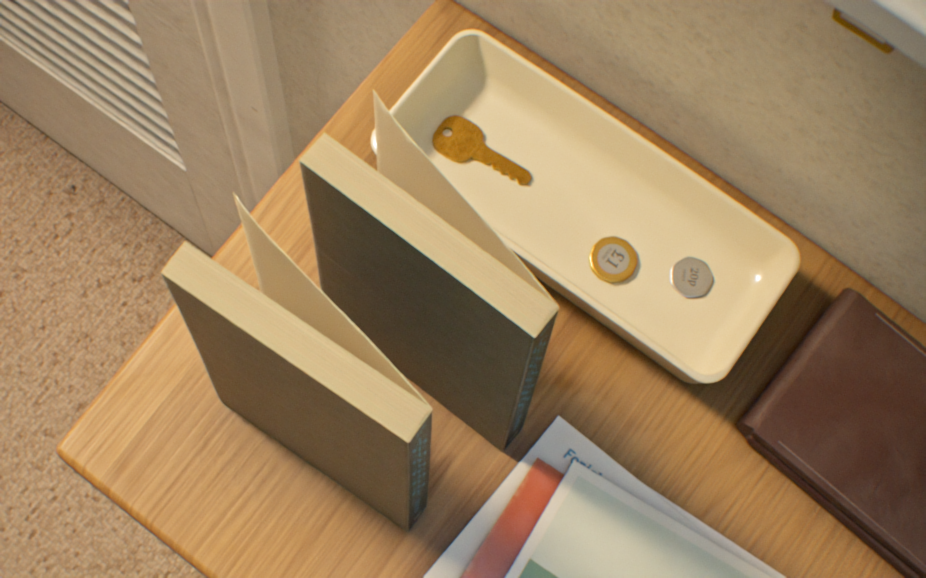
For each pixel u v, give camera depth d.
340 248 0.549
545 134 0.671
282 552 0.619
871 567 0.612
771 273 0.642
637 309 0.644
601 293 0.646
